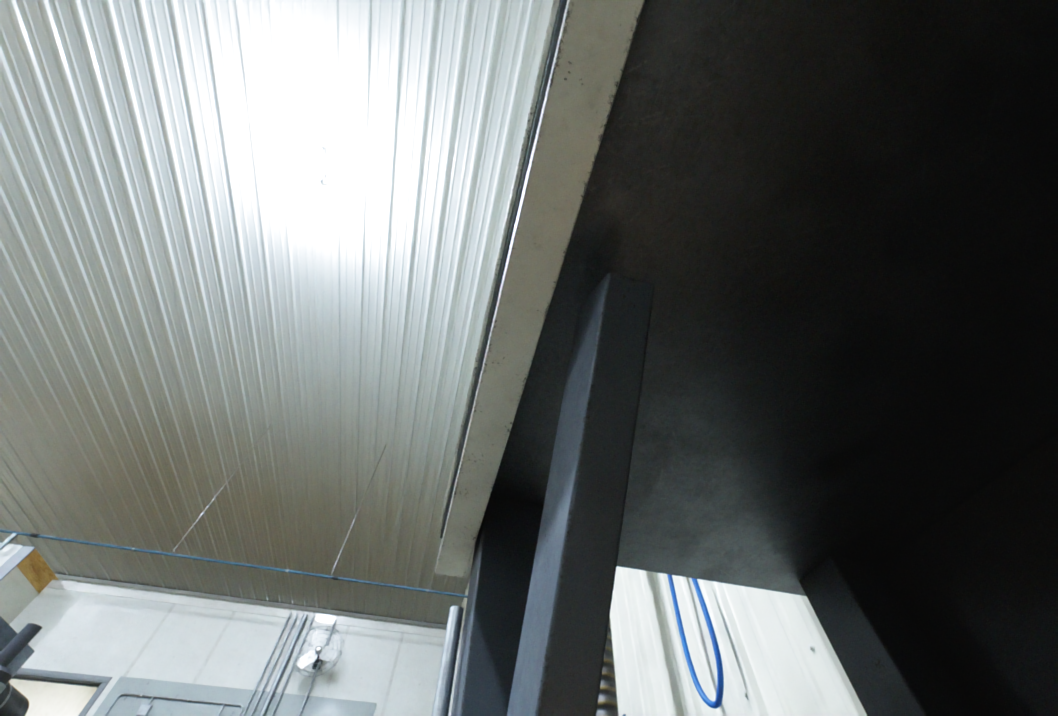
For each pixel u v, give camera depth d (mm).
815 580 729
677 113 350
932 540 652
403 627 4943
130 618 4381
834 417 539
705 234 407
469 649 464
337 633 4734
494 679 447
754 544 700
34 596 4309
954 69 331
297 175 3687
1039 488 546
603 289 328
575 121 298
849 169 373
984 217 395
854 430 551
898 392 514
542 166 315
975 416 535
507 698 437
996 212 392
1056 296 439
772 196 387
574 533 286
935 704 548
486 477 516
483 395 443
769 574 752
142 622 4380
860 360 488
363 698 4337
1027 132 355
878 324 461
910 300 444
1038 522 540
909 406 527
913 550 675
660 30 320
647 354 487
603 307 320
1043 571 526
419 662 4710
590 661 273
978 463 583
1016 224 398
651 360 492
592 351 319
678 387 514
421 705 4411
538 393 523
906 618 647
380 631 4856
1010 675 535
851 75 334
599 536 288
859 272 427
